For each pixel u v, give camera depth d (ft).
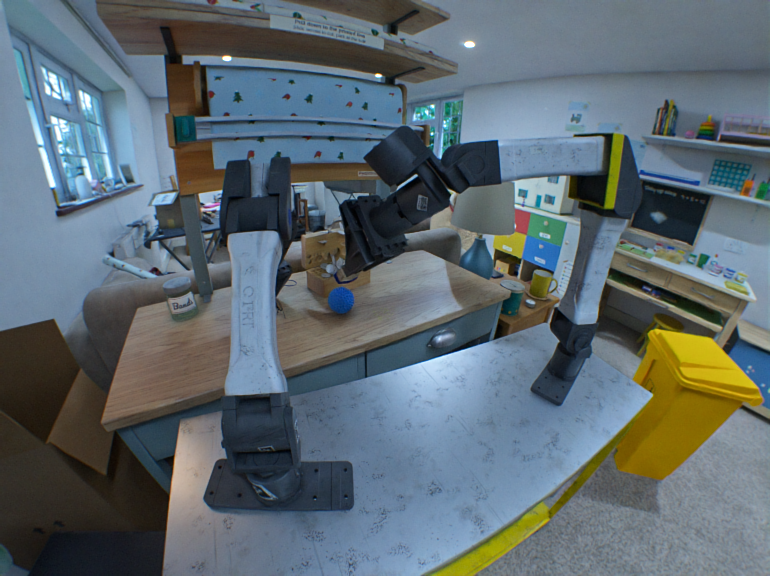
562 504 2.285
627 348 6.017
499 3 3.765
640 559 2.162
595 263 1.352
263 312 1.007
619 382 1.716
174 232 4.742
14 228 1.860
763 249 3.974
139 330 1.825
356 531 0.938
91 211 3.678
